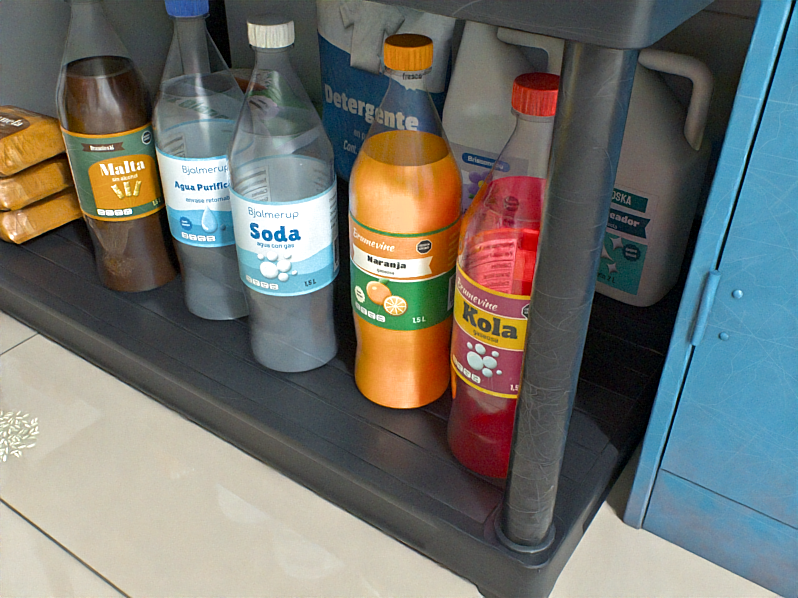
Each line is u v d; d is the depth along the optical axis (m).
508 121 0.820
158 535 0.673
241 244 0.682
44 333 0.876
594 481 0.643
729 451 0.590
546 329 0.471
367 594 0.628
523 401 0.514
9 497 0.705
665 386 0.593
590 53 0.376
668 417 0.606
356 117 1.012
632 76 0.388
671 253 0.815
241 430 0.729
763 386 0.548
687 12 0.392
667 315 0.834
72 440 0.764
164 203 0.824
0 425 0.779
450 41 0.902
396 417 0.702
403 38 0.565
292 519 0.689
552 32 0.371
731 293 0.529
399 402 0.701
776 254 0.499
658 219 0.781
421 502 0.623
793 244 0.490
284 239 0.660
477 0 0.385
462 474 0.647
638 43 0.356
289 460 0.704
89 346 0.832
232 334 0.798
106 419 0.788
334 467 0.661
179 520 0.686
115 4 1.201
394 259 0.614
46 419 0.787
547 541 0.588
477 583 0.620
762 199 0.488
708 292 0.532
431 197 0.590
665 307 0.849
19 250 0.926
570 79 0.390
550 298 0.459
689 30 0.922
